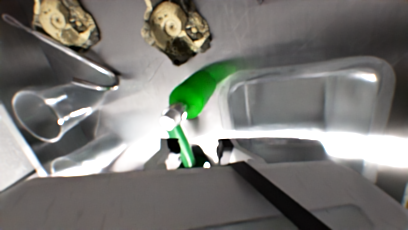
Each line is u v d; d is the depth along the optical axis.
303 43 0.264
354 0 0.233
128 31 0.307
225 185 0.107
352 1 0.234
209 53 0.296
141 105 0.362
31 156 0.334
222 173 0.115
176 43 0.277
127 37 0.312
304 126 0.313
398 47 0.244
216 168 0.119
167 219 0.084
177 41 0.275
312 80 0.281
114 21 0.305
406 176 0.313
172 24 0.268
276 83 0.294
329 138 0.313
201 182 0.106
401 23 0.233
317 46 0.262
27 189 0.085
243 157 0.153
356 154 0.315
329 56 0.264
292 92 0.294
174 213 0.087
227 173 0.115
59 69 0.366
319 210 0.105
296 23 0.256
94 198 0.087
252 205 0.098
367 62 0.258
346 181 0.128
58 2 0.291
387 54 0.249
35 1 0.318
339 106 0.289
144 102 0.358
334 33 0.252
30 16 0.332
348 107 0.287
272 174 0.122
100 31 0.317
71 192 0.087
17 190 0.084
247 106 0.319
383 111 0.279
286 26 0.259
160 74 0.327
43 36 0.304
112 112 0.384
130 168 0.442
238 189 0.106
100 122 0.401
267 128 0.329
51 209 0.079
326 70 0.272
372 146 0.304
